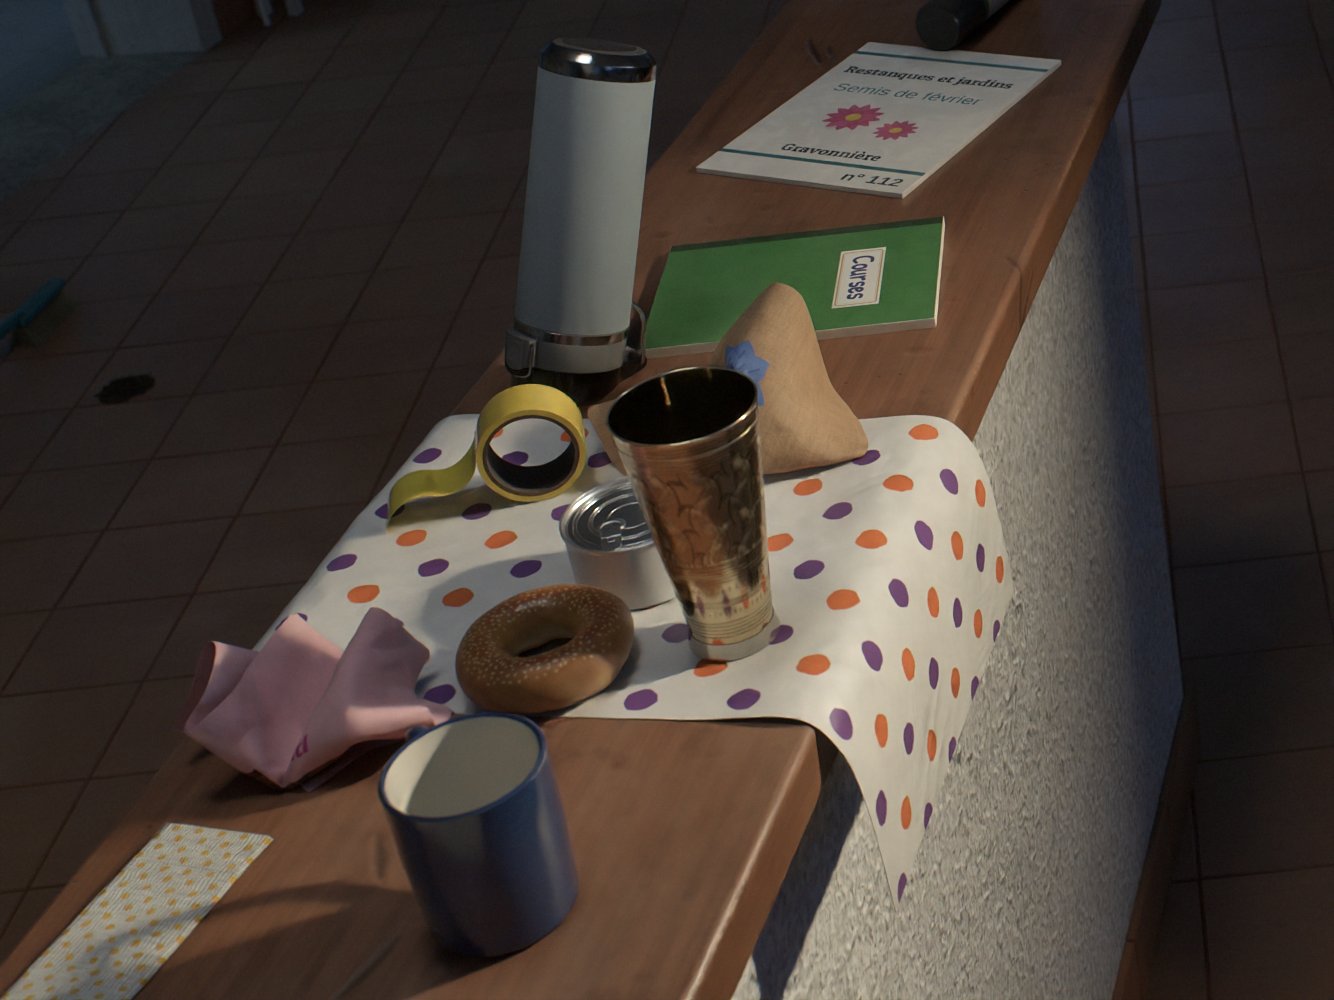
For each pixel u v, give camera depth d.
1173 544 3.118
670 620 1.373
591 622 1.319
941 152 1.935
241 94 4.990
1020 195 1.856
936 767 1.419
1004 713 1.871
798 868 1.387
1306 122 4.313
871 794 1.303
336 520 3.383
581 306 1.584
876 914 1.536
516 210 4.305
